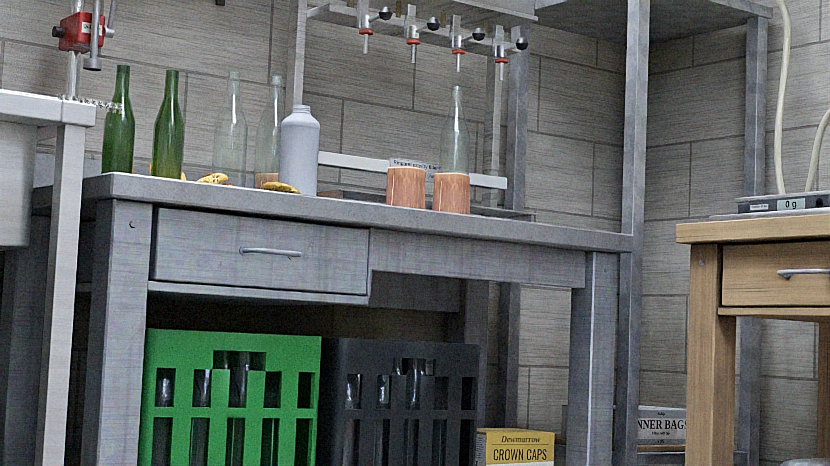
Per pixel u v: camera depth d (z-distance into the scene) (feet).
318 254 9.048
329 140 11.448
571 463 10.535
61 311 7.971
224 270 8.622
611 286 10.626
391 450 9.576
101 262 8.244
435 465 9.913
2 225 8.002
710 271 10.149
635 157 11.108
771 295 9.696
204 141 10.743
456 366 9.982
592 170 13.259
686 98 13.133
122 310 8.176
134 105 10.400
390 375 9.629
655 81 13.488
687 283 12.914
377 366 9.532
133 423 8.184
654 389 13.136
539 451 10.455
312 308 11.270
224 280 8.619
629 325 10.982
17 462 9.347
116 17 10.345
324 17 10.675
